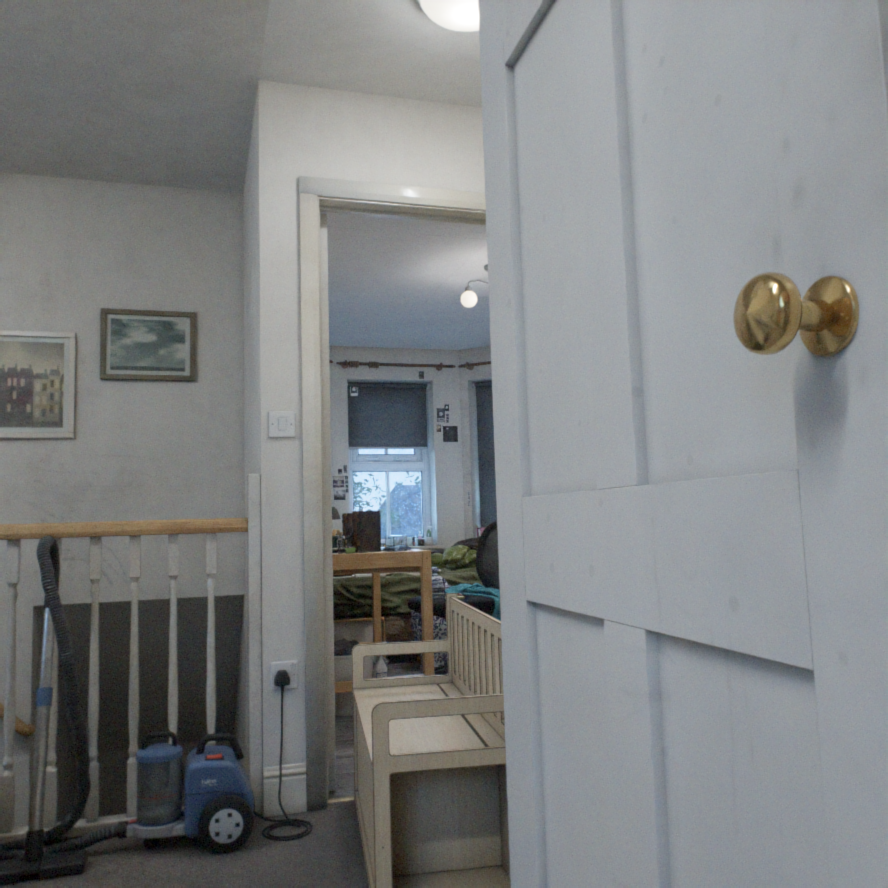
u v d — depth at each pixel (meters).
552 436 1.046
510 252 1.158
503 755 1.818
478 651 2.257
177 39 2.512
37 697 2.271
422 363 7.112
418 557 3.861
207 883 2.040
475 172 2.951
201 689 4.139
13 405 3.309
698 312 0.721
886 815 0.498
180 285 3.561
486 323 6.278
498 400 1.211
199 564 3.458
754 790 0.646
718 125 0.691
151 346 3.490
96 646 2.456
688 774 0.738
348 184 2.788
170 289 3.547
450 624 2.702
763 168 0.633
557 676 1.032
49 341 3.375
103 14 2.379
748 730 0.653
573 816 0.985
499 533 1.208
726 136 0.680
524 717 1.108
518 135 1.165
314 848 2.240
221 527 2.577
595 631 0.925
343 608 5.031
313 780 2.541
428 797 1.991
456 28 2.374
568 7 0.993
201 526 2.560
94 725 2.429
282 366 2.671
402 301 5.578
